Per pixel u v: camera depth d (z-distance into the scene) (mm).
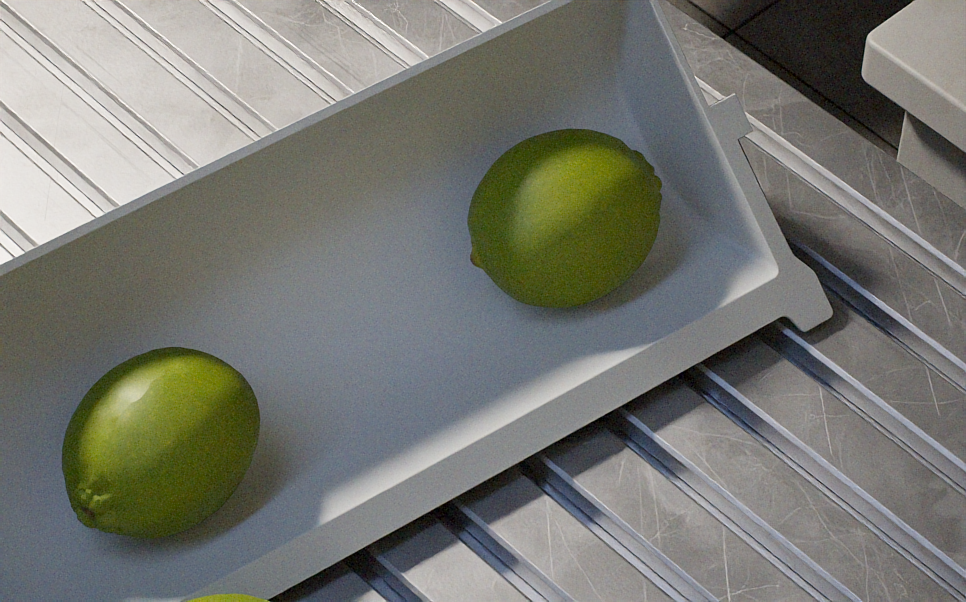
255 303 868
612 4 887
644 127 920
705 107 875
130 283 840
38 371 835
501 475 848
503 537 831
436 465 829
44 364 835
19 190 932
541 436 843
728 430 859
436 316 886
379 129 862
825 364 879
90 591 806
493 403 849
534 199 850
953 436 857
